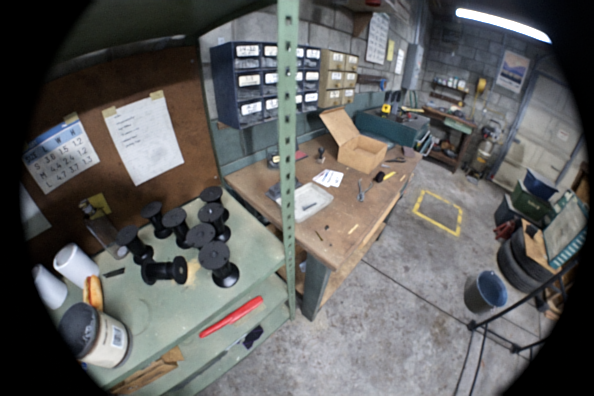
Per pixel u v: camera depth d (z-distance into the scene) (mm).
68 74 208
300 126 1002
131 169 449
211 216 484
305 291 784
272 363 800
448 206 1948
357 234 545
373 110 1400
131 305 332
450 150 2672
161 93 429
